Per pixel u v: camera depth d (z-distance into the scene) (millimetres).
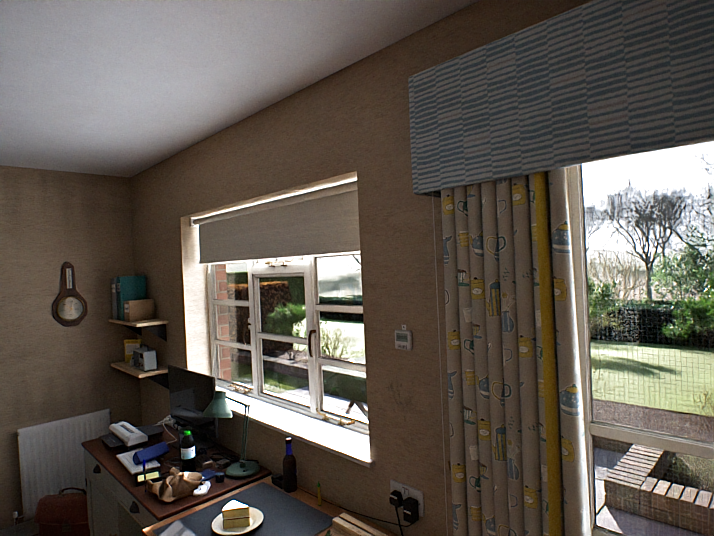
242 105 2076
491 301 1184
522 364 1126
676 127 870
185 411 2525
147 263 3265
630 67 922
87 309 3210
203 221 2761
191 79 1767
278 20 1376
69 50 1485
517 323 1137
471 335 1235
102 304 3302
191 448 2142
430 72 1280
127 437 2492
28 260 2988
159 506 1850
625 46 927
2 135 2307
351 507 1787
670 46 871
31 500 2892
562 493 1120
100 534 2475
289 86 1885
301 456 2012
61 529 2749
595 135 975
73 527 2754
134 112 2091
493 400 1188
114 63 1596
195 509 1818
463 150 1213
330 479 1874
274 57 1619
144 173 3252
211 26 1390
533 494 1117
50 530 2745
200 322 2905
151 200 3171
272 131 2087
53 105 1949
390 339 1610
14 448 2895
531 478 1119
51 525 2746
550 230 1138
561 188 1051
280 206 2210
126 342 3290
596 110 971
